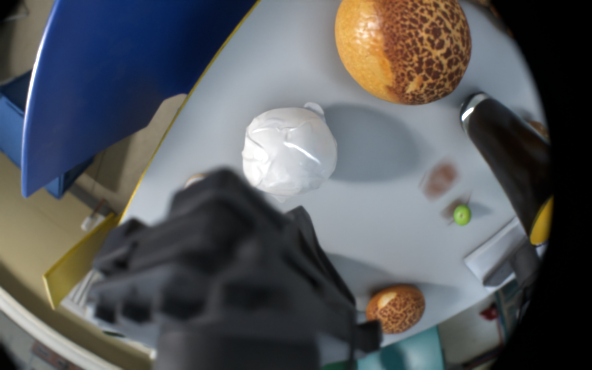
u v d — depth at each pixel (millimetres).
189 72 430
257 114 244
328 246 339
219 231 57
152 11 207
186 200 67
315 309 61
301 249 132
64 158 287
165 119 1107
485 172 229
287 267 75
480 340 2554
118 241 76
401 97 159
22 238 1046
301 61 207
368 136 238
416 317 336
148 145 1206
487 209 259
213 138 267
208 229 54
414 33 118
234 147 270
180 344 63
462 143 218
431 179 252
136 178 1350
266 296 52
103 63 216
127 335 82
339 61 201
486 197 249
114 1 154
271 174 210
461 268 338
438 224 289
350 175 268
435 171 245
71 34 145
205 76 228
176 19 253
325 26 184
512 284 1294
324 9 175
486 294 387
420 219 288
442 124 212
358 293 404
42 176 261
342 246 336
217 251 55
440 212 277
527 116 170
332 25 182
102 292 67
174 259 52
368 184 271
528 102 160
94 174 1390
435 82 136
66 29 136
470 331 2231
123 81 278
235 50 209
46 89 168
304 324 54
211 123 257
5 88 784
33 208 1185
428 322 470
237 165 283
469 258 311
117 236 82
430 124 216
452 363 3320
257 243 51
